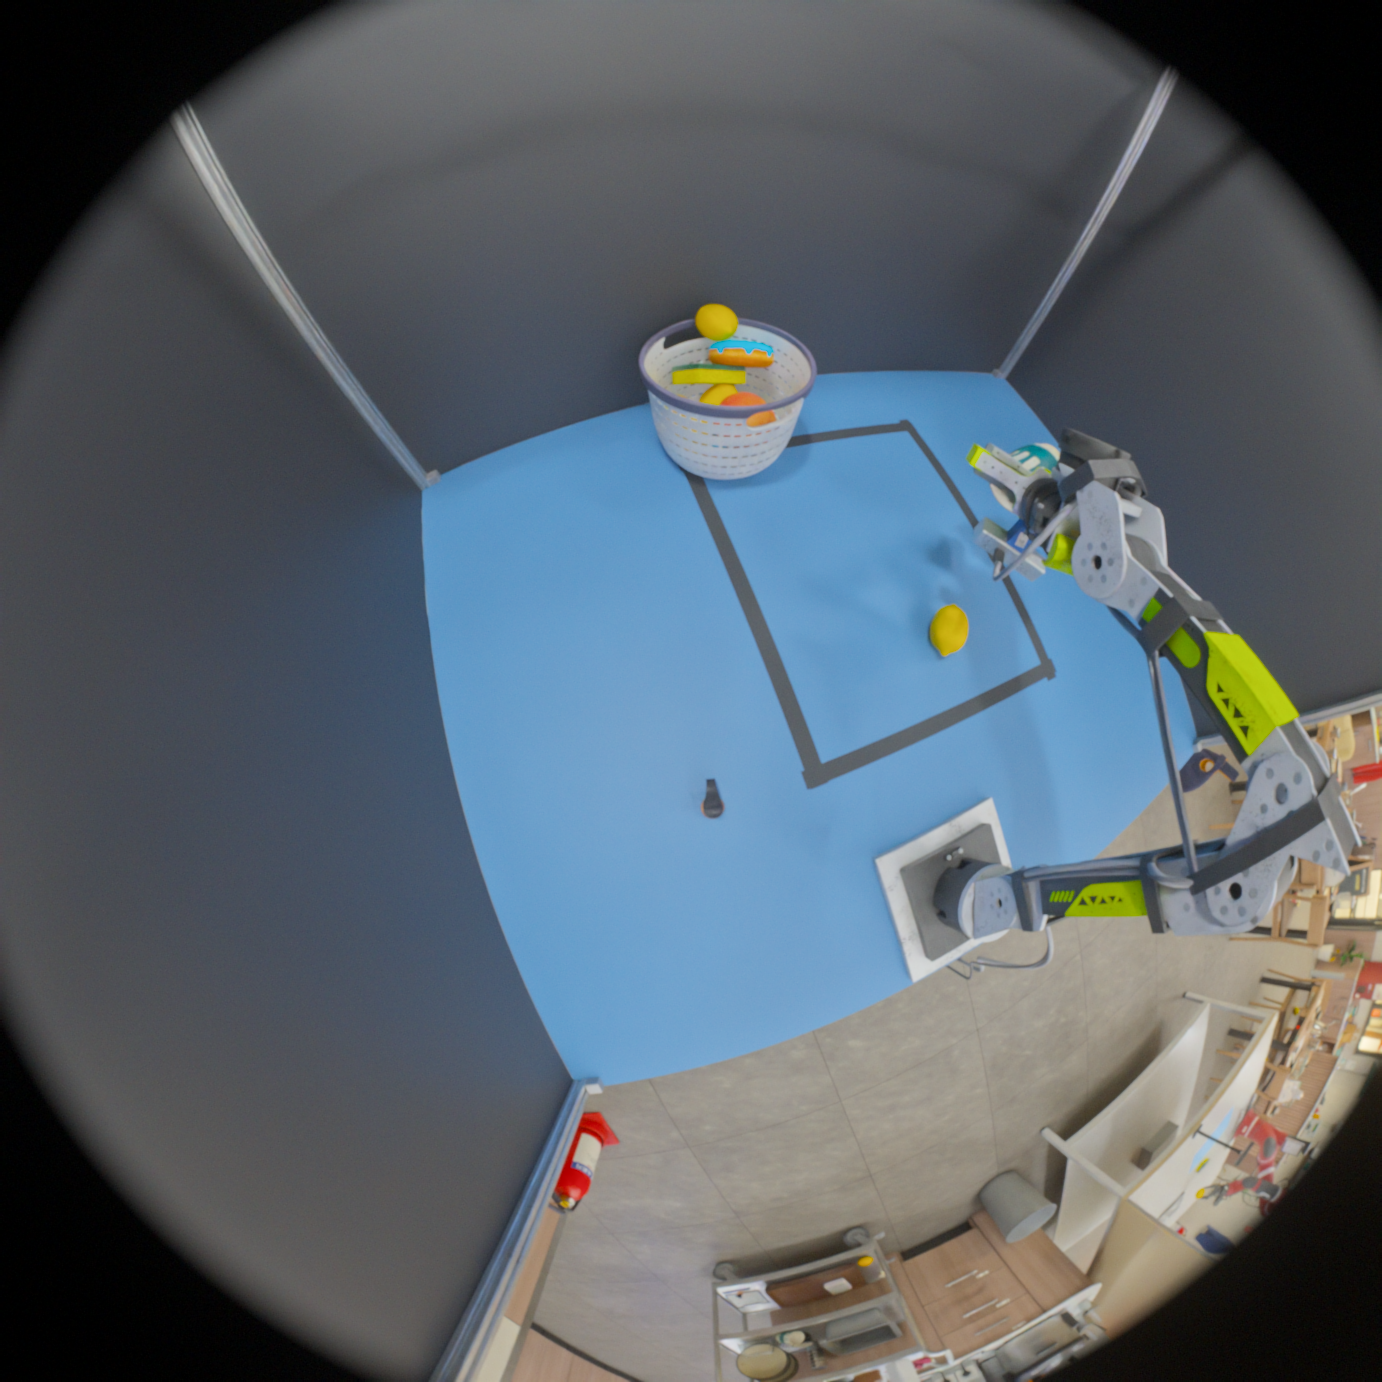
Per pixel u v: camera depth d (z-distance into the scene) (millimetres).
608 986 447
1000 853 474
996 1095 1008
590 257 364
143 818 92
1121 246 247
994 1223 618
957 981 1173
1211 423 302
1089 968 1140
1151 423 431
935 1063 1083
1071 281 405
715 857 490
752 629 557
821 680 542
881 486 621
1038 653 557
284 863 195
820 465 627
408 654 477
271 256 146
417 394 456
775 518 599
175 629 141
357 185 138
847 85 141
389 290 288
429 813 416
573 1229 814
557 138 188
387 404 443
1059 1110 927
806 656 550
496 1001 367
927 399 686
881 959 456
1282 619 280
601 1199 896
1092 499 219
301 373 275
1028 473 332
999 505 624
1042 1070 1020
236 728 187
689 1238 823
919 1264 558
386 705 400
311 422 307
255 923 147
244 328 164
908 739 525
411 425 501
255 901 156
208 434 157
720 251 401
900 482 625
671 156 245
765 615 562
